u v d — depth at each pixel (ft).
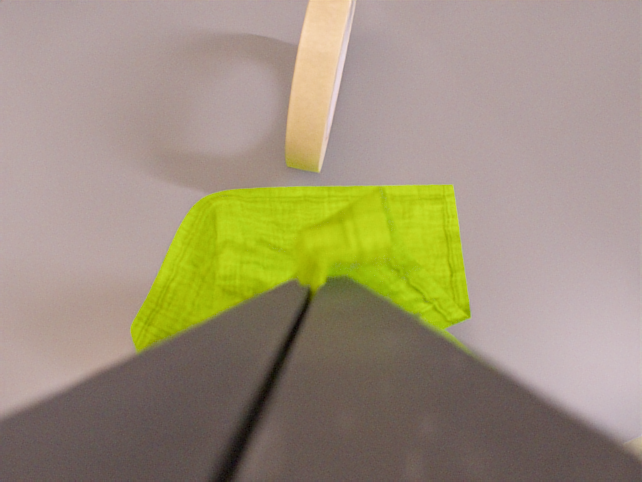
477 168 1.001
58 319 0.856
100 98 0.991
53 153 0.948
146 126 0.978
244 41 1.052
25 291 0.865
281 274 0.888
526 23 1.133
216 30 1.057
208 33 1.054
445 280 0.924
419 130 1.016
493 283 0.934
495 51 1.096
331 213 0.946
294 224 0.935
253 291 0.843
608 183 1.019
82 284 0.878
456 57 1.080
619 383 0.892
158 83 1.009
